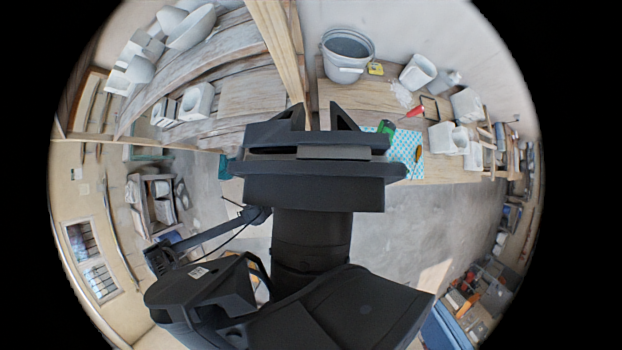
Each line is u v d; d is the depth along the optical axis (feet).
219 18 0.494
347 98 1.790
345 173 0.211
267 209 2.012
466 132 1.024
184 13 0.333
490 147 1.112
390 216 4.395
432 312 3.612
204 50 0.526
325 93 1.833
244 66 1.751
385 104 1.700
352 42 1.286
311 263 0.216
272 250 0.269
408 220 4.273
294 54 0.611
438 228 3.999
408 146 1.689
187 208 5.779
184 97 1.665
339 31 1.142
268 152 0.299
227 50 0.502
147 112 4.471
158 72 0.631
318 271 0.231
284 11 0.321
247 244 5.338
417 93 1.558
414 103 1.597
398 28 0.804
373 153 0.250
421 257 4.203
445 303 3.105
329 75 1.703
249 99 1.724
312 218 0.231
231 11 0.476
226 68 1.802
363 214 4.553
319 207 0.222
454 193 3.748
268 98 1.684
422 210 4.139
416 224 4.214
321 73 1.809
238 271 0.205
